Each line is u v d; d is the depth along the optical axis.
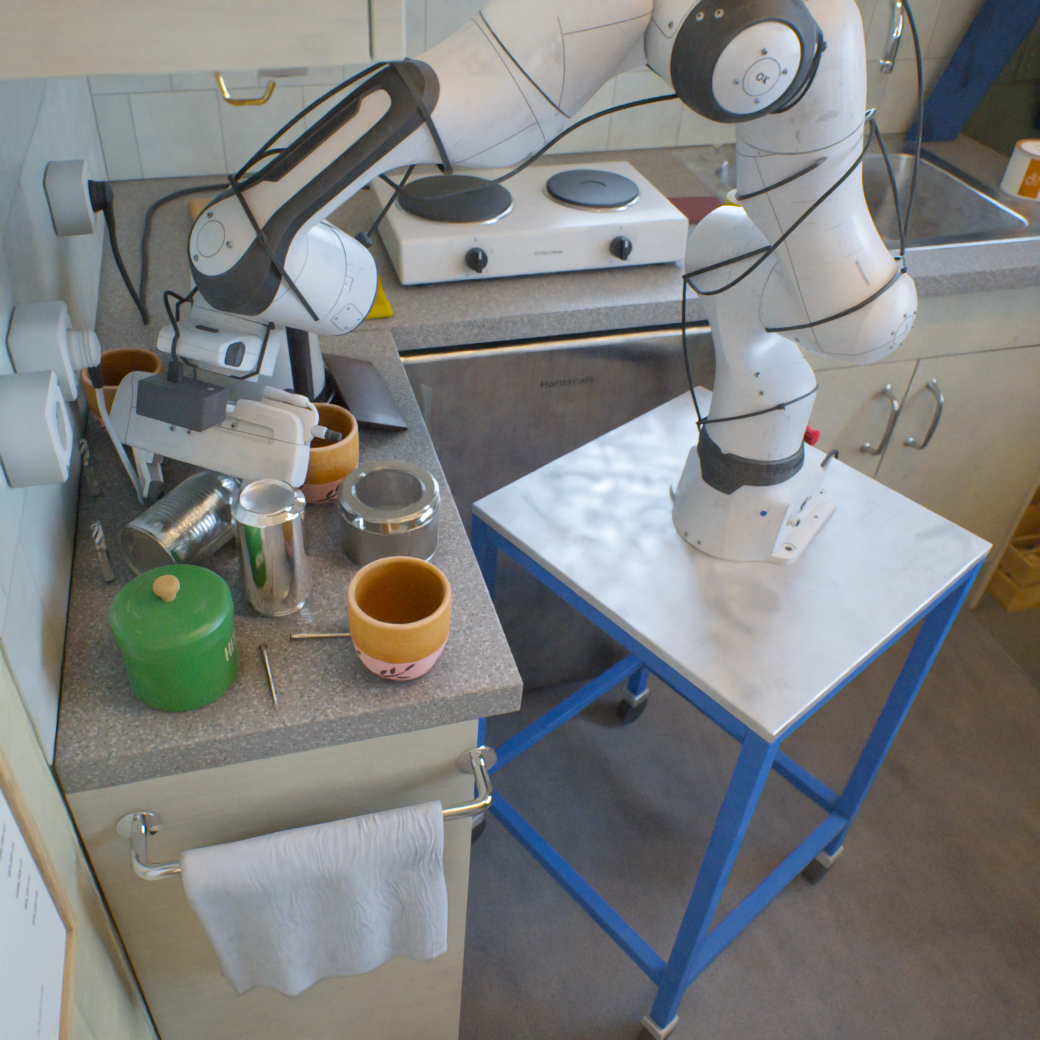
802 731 1.939
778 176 0.855
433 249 1.416
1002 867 1.717
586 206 1.505
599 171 1.609
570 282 1.476
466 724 0.877
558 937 1.597
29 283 0.938
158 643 0.770
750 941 1.600
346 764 0.871
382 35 0.516
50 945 0.695
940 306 1.627
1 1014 0.571
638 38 0.743
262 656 0.875
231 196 0.777
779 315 0.975
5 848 0.621
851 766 1.876
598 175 1.595
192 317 0.906
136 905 0.929
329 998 1.146
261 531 0.837
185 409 0.844
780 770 1.640
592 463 1.310
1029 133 2.150
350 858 0.845
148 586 0.813
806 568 1.158
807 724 1.952
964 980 1.560
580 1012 1.505
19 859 0.648
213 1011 1.097
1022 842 1.757
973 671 2.075
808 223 0.884
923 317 1.633
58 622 0.869
